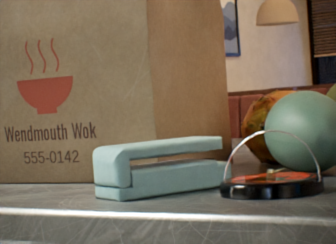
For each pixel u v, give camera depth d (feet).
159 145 1.713
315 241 1.303
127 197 1.669
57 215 1.623
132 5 1.992
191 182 1.751
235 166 2.251
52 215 1.631
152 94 1.979
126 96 2.015
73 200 1.758
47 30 2.119
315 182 1.568
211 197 1.635
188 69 2.164
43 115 2.149
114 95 2.031
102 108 2.052
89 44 2.055
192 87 2.171
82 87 2.076
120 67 2.020
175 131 2.064
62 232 1.618
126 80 2.012
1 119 2.228
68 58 2.092
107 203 1.665
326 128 1.800
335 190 1.600
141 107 1.999
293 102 1.879
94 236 1.570
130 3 1.996
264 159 2.199
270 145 1.915
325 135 1.796
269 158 2.175
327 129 1.799
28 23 2.153
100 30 2.037
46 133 2.149
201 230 1.427
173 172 1.728
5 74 2.206
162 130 2.007
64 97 2.105
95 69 2.053
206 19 2.247
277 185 1.535
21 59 2.172
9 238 1.705
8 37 2.190
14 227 1.695
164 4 2.062
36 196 1.887
